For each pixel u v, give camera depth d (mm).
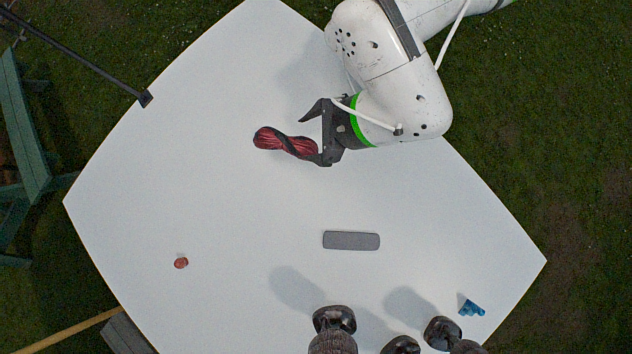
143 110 801
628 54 1684
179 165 771
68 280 1405
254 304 712
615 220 1464
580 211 1481
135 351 939
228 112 794
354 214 749
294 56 820
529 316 1383
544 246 1433
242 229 744
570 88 1626
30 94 1670
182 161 773
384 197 755
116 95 1631
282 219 748
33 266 1427
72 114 1620
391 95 313
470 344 509
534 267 715
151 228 743
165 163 773
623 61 1690
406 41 278
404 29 273
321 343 490
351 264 729
